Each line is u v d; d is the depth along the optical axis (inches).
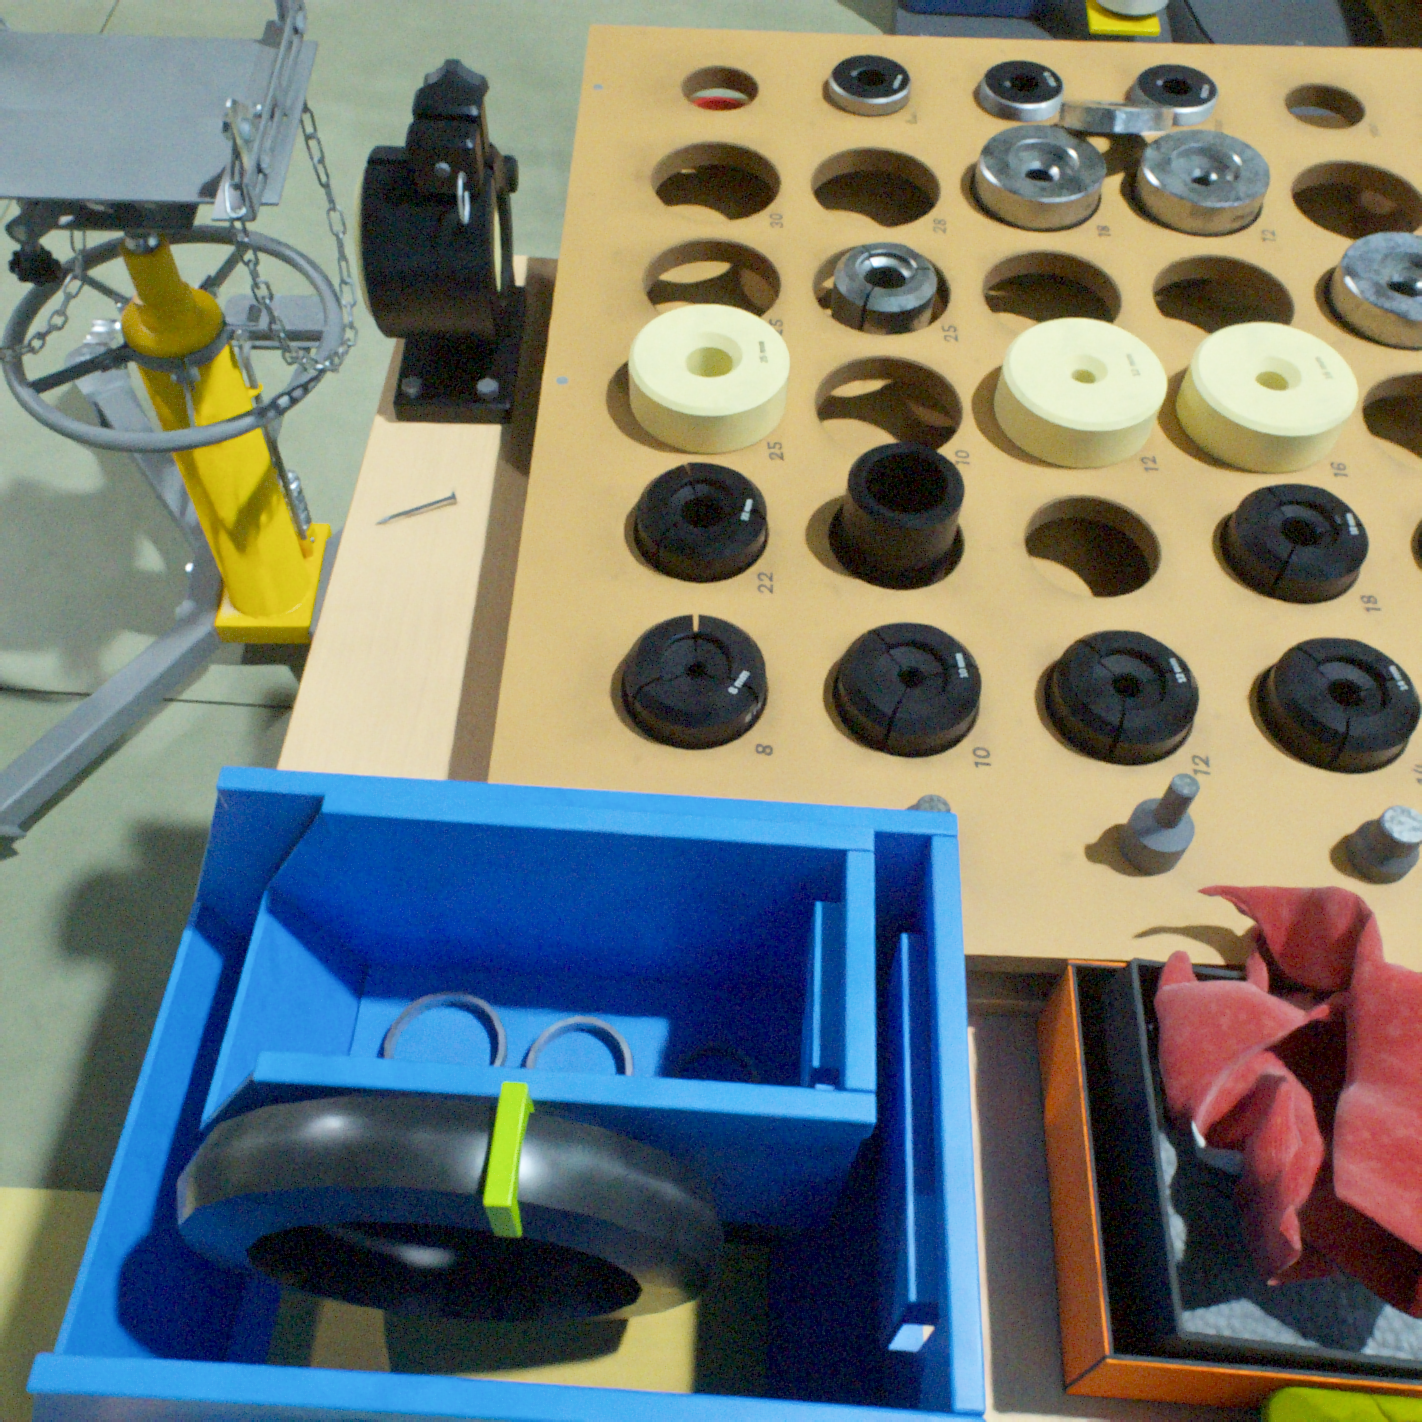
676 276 37.07
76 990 62.96
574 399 31.57
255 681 72.65
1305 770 26.41
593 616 28.09
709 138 37.19
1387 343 33.12
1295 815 25.85
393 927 22.52
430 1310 20.82
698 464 29.33
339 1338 21.47
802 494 30.09
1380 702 26.52
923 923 20.57
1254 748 26.66
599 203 35.54
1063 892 24.84
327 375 85.56
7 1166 58.60
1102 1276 21.20
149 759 69.84
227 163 48.59
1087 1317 21.67
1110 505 30.28
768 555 29.10
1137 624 28.29
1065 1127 23.62
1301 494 29.21
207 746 70.35
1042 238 35.15
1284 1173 20.26
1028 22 104.92
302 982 22.06
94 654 73.38
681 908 21.37
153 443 54.26
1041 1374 22.92
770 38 39.89
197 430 54.53
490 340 33.52
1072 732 26.50
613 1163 16.78
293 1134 16.48
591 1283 20.34
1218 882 25.03
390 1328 21.56
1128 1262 21.79
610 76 38.66
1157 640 26.97
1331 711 26.12
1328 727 25.94
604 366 32.20
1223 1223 21.73
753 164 37.27
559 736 26.45
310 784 19.86
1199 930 24.49
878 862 20.62
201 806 68.40
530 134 99.81
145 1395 15.47
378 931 22.68
